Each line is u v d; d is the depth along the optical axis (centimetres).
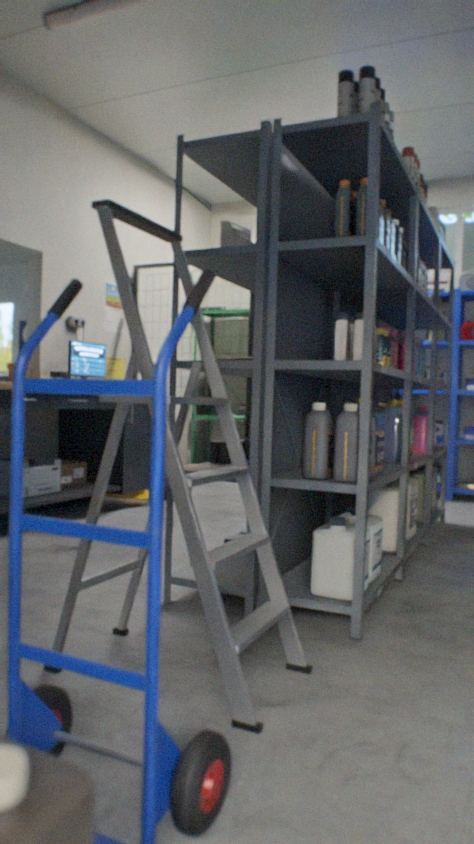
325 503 330.0
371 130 227.7
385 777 145.4
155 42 398.1
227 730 165.4
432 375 393.6
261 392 249.8
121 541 117.0
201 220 714.8
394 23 368.3
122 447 479.7
